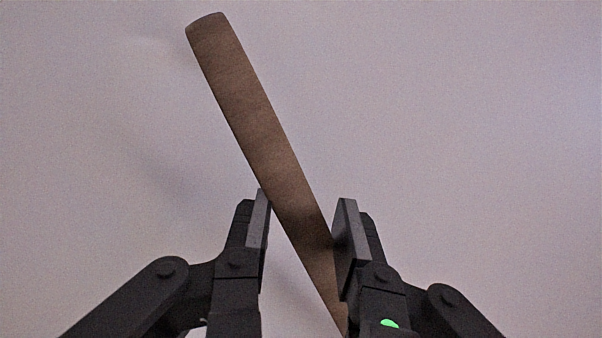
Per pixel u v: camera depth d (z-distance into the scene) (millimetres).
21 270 161
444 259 171
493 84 176
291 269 167
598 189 176
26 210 163
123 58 168
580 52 180
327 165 170
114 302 74
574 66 179
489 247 172
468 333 80
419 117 174
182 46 170
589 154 177
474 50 177
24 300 161
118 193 165
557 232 174
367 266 95
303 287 167
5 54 166
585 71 179
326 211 169
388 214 171
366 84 173
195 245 166
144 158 166
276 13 173
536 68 178
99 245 164
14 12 167
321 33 174
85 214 164
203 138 168
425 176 173
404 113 174
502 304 171
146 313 73
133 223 165
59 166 164
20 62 166
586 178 176
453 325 81
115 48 168
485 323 83
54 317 161
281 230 168
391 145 172
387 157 172
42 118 165
